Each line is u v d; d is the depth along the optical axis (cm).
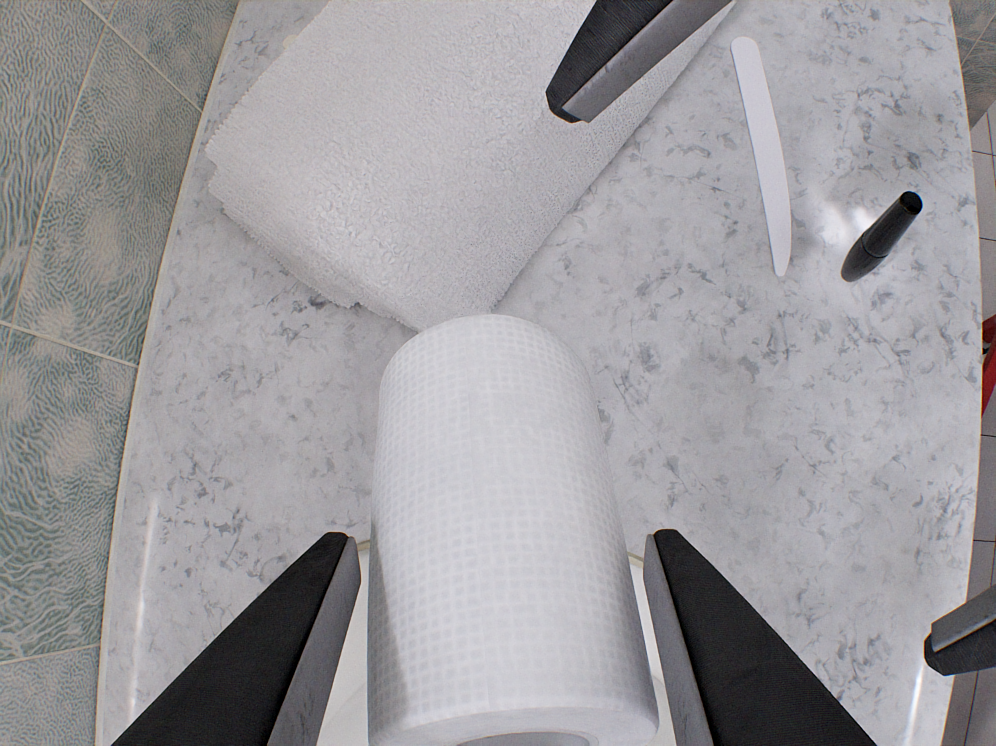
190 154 51.8
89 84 39.9
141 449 48.3
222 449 47.2
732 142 45.3
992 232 126.0
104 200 43.5
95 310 44.2
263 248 49.4
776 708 7.3
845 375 41.6
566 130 38.6
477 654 9.2
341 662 42.3
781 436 41.6
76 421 43.3
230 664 8.2
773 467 41.4
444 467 11.5
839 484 40.5
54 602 41.6
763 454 41.6
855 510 40.1
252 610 9.3
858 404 41.1
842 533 40.0
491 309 43.6
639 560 41.4
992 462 118.9
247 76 52.6
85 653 44.6
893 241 34.6
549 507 10.9
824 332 42.2
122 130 44.0
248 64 52.8
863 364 41.5
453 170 36.5
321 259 37.5
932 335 41.0
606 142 41.7
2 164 34.2
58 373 41.3
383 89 36.4
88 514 45.0
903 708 37.3
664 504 42.1
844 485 40.5
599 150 41.8
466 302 40.7
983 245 125.9
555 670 9.0
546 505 10.9
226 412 47.7
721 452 42.0
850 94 44.5
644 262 44.8
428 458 11.7
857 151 43.8
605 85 10.8
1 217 34.8
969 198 42.0
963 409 39.9
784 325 42.7
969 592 115.5
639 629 10.7
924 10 44.7
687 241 44.6
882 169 43.3
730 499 41.5
